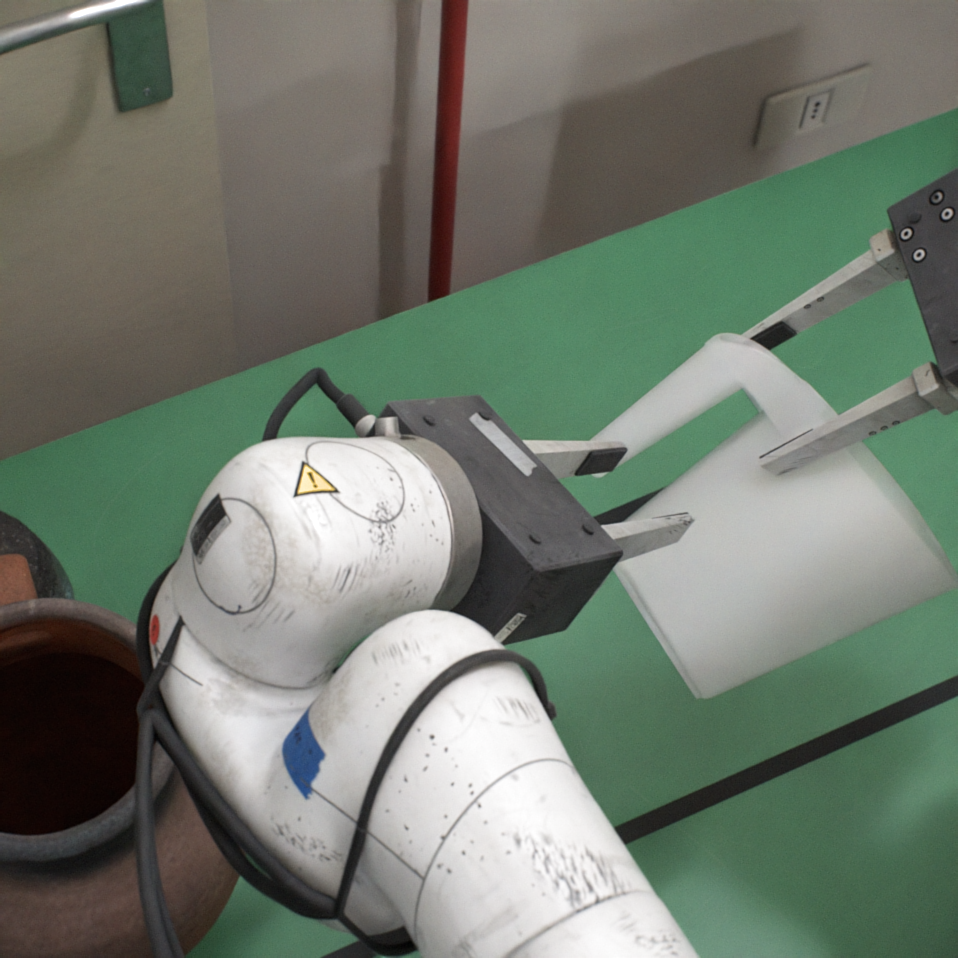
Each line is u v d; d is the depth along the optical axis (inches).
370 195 71.76
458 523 30.66
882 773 52.10
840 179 62.62
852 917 50.00
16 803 48.10
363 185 71.10
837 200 62.17
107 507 55.02
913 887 50.50
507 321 59.06
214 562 28.87
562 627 34.00
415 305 78.87
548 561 31.68
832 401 58.18
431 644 27.25
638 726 52.42
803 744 52.40
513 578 31.67
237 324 74.58
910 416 37.94
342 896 27.02
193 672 29.64
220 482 29.07
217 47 62.13
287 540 28.28
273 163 67.90
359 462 29.64
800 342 59.23
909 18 77.86
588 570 32.82
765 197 62.08
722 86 75.98
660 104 75.14
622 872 25.87
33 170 54.97
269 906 49.34
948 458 57.36
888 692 53.34
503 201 75.74
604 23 69.68
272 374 57.62
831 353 59.08
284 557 28.29
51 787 48.54
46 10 50.43
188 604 29.65
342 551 28.44
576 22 68.95
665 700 52.86
